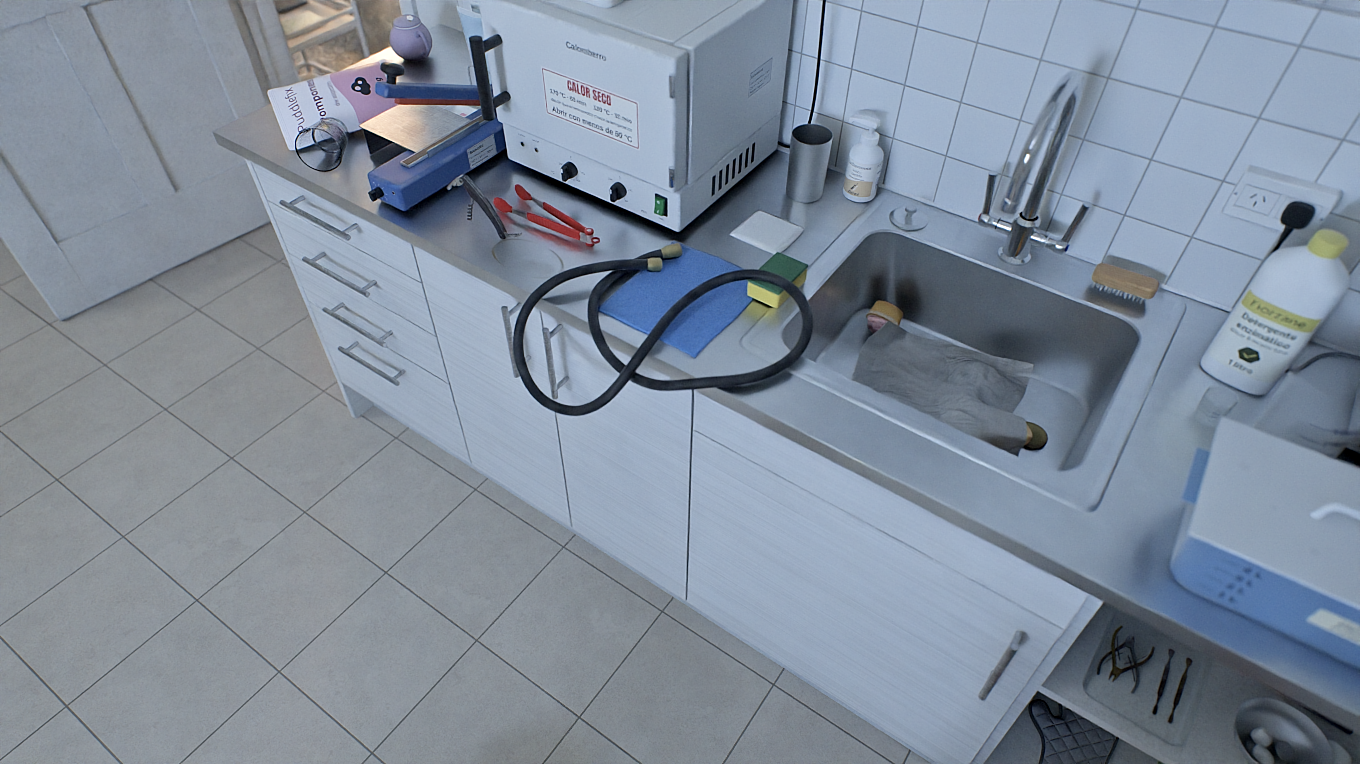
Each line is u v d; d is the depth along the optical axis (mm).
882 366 1497
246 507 2160
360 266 1768
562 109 1422
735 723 1790
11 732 1773
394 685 1842
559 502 1895
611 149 1411
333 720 1790
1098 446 1154
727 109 1411
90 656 1886
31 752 1746
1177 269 1358
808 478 1295
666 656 1891
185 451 2284
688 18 1315
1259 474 990
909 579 1298
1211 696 1309
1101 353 1388
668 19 1312
